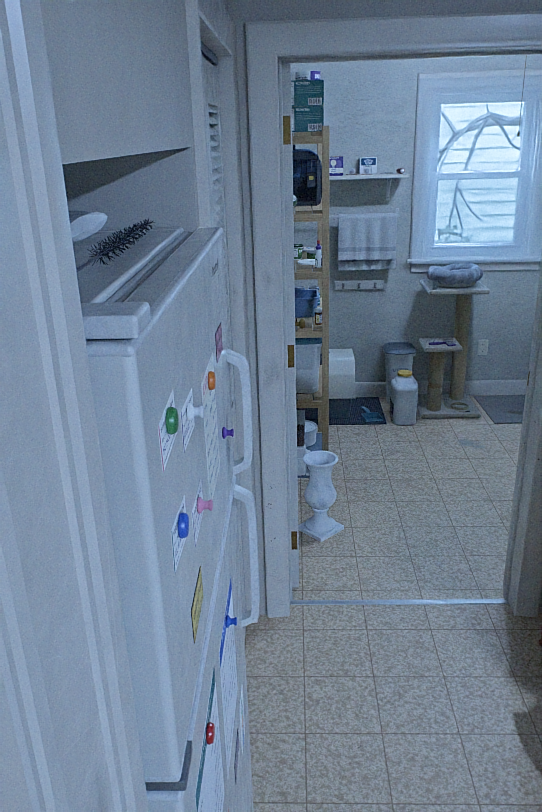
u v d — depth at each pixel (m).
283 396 2.402
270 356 2.343
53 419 0.469
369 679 2.428
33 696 0.426
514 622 2.685
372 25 1.959
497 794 1.995
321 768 2.094
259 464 2.519
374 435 4.368
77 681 0.514
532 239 4.552
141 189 1.263
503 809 1.951
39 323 0.444
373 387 4.977
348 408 4.590
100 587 0.547
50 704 0.458
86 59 0.612
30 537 0.428
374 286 4.693
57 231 0.449
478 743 2.162
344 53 1.997
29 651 0.418
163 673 0.681
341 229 4.462
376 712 2.289
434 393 4.573
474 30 1.958
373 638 2.623
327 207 3.251
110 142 0.688
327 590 2.906
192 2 1.183
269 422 2.434
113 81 0.703
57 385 0.465
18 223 0.417
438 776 2.056
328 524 3.298
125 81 0.753
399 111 4.297
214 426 1.081
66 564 0.493
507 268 4.624
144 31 0.854
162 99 0.965
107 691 0.572
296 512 2.770
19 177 0.412
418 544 3.208
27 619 0.414
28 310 0.430
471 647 2.563
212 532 1.041
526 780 2.035
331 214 4.544
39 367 0.447
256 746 2.176
